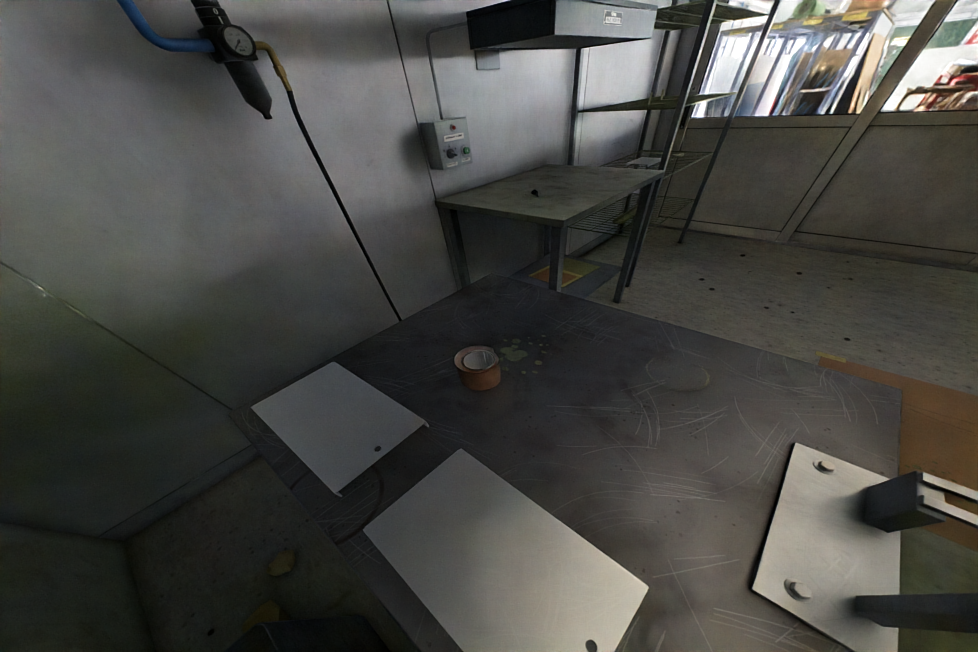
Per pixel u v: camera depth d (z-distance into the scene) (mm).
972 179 1727
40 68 548
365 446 364
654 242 2563
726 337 1602
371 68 892
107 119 622
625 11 884
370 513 320
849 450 335
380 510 322
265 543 1001
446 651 237
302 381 458
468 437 382
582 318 555
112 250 711
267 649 594
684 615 243
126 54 602
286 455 381
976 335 1485
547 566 261
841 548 265
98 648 725
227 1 656
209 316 905
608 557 263
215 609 877
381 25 860
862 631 226
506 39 817
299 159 876
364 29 838
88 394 801
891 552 260
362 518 317
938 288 1795
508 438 377
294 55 767
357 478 351
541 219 1001
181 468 1061
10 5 505
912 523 249
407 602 262
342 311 1206
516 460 354
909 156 1799
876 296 1779
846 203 2073
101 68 590
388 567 282
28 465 786
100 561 914
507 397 427
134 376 850
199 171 748
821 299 1794
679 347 479
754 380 419
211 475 1146
